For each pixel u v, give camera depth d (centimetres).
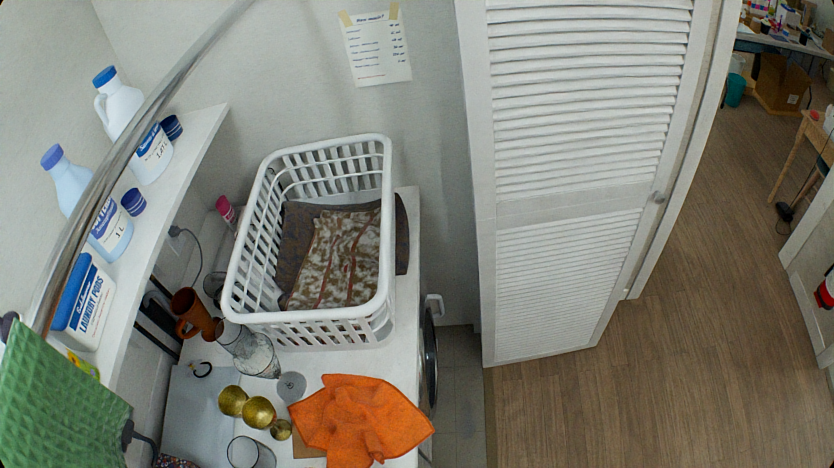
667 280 187.0
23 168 55.9
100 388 23.9
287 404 86.9
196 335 101.6
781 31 213.8
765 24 201.4
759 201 204.8
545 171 90.1
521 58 68.4
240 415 73.2
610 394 158.6
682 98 74.4
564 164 89.3
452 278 162.6
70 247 23.9
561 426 154.5
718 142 242.6
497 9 62.2
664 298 181.3
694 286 181.3
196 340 100.6
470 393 171.2
